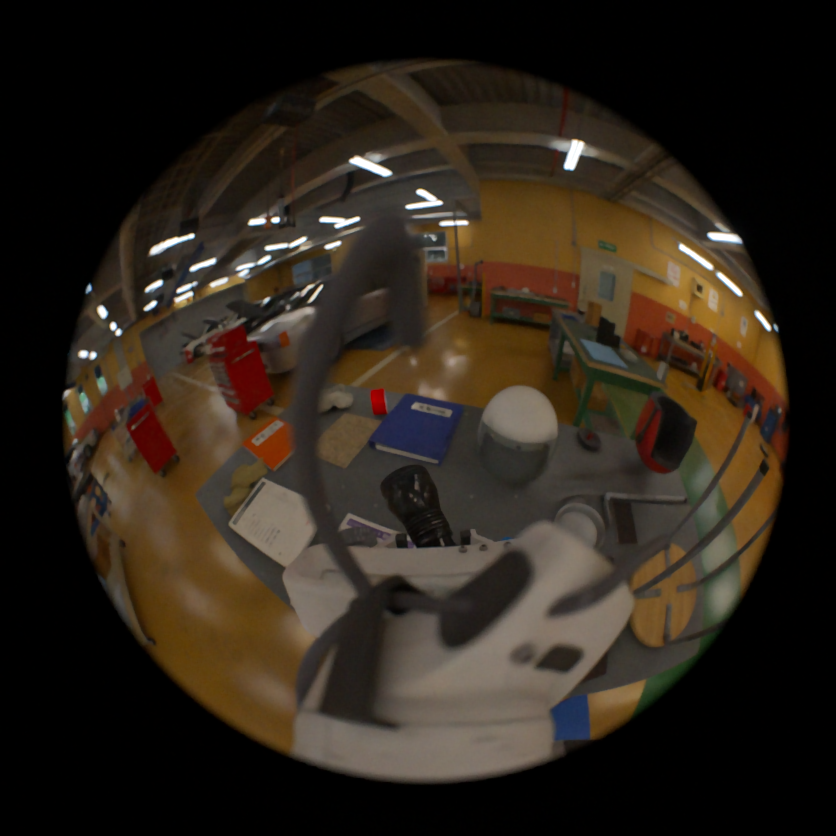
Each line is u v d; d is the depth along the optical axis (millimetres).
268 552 433
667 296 2784
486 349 3526
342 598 91
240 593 790
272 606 787
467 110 1002
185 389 3699
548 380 2649
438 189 4729
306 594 92
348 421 887
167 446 1469
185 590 618
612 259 3114
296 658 565
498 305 5127
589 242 3202
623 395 2336
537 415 527
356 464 708
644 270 2785
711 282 1498
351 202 5671
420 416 842
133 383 4512
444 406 895
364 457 732
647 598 234
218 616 597
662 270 2493
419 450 709
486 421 604
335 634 52
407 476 223
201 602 615
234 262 7241
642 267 2774
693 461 1255
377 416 912
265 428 861
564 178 2325
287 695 344
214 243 3168
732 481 783
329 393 1044
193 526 1073
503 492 596
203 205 1397
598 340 1477
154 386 2763
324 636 51
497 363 3069
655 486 502
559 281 4138
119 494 933
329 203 5655
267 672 428
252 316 5186
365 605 56
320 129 1216
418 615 55
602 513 487
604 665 157
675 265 2140
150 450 1219
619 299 3598
